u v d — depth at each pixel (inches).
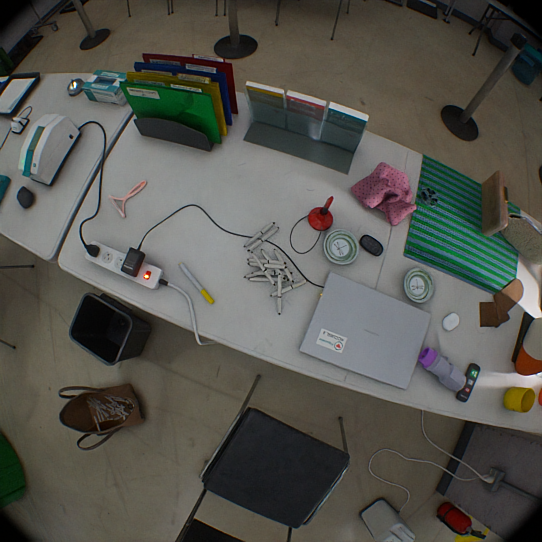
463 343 31.90
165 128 34.05
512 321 32.29
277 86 73.28
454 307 32.77
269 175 35.91
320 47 77.10
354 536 51.16
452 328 31.86
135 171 36.21
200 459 55.65
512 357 31.24
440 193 35.54
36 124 31.57
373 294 32.31
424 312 31.88
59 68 78.60
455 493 45.96
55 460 54.01
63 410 48.90
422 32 81.40
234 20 65.86
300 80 73.81
